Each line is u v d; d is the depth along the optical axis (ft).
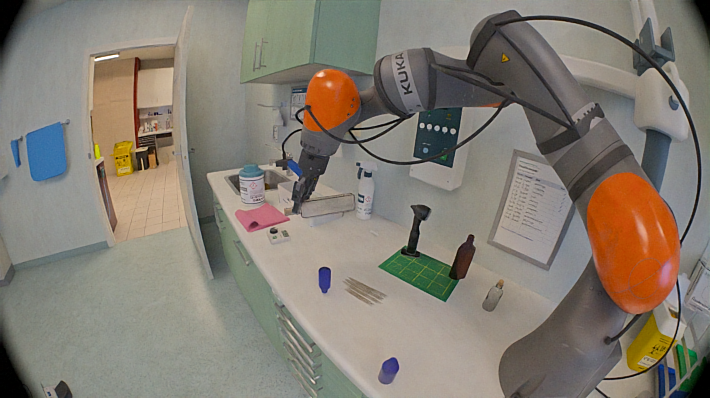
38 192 2.330
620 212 0.534
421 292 2.001
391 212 3.320
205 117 6.672
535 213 1.858
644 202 0.435
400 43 2.613
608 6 0.737
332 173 4.203
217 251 6.414
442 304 1.855
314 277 2.088
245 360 3.389
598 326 0.664
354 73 3.071
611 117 1.134
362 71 2.898
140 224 6.782
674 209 0.675
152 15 3.888
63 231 3.383
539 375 0.829
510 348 1.254
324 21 2.249
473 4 1.790
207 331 3.754
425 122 2.306
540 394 0.753
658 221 0.363
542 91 0.829
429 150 2.342
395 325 1.629
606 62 1.014
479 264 2.422
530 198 1.879
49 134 2.324
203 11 5.059
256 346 3.756
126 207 7.710
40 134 1.987
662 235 0.333
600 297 0.752
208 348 3.381
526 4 1.388
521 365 0.990
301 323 1.623
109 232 4.956
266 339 3.971
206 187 7.479
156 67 12.449
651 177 0.633
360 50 2.746
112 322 2.798
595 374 0.637
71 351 1.354
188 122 6.299
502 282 1.660
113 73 9.006
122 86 9.999
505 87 1.121
